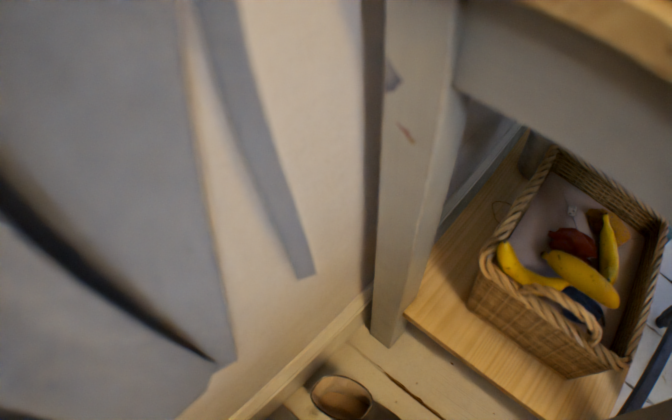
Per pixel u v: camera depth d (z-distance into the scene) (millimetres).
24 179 125
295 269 368
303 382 745
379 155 466
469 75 242
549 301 500
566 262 468
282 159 328
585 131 197
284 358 622
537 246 559
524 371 546
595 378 515
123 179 152
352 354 787
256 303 437
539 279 485
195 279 236
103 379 201
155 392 252
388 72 281
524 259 547
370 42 322
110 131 133
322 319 653
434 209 407
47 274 123
